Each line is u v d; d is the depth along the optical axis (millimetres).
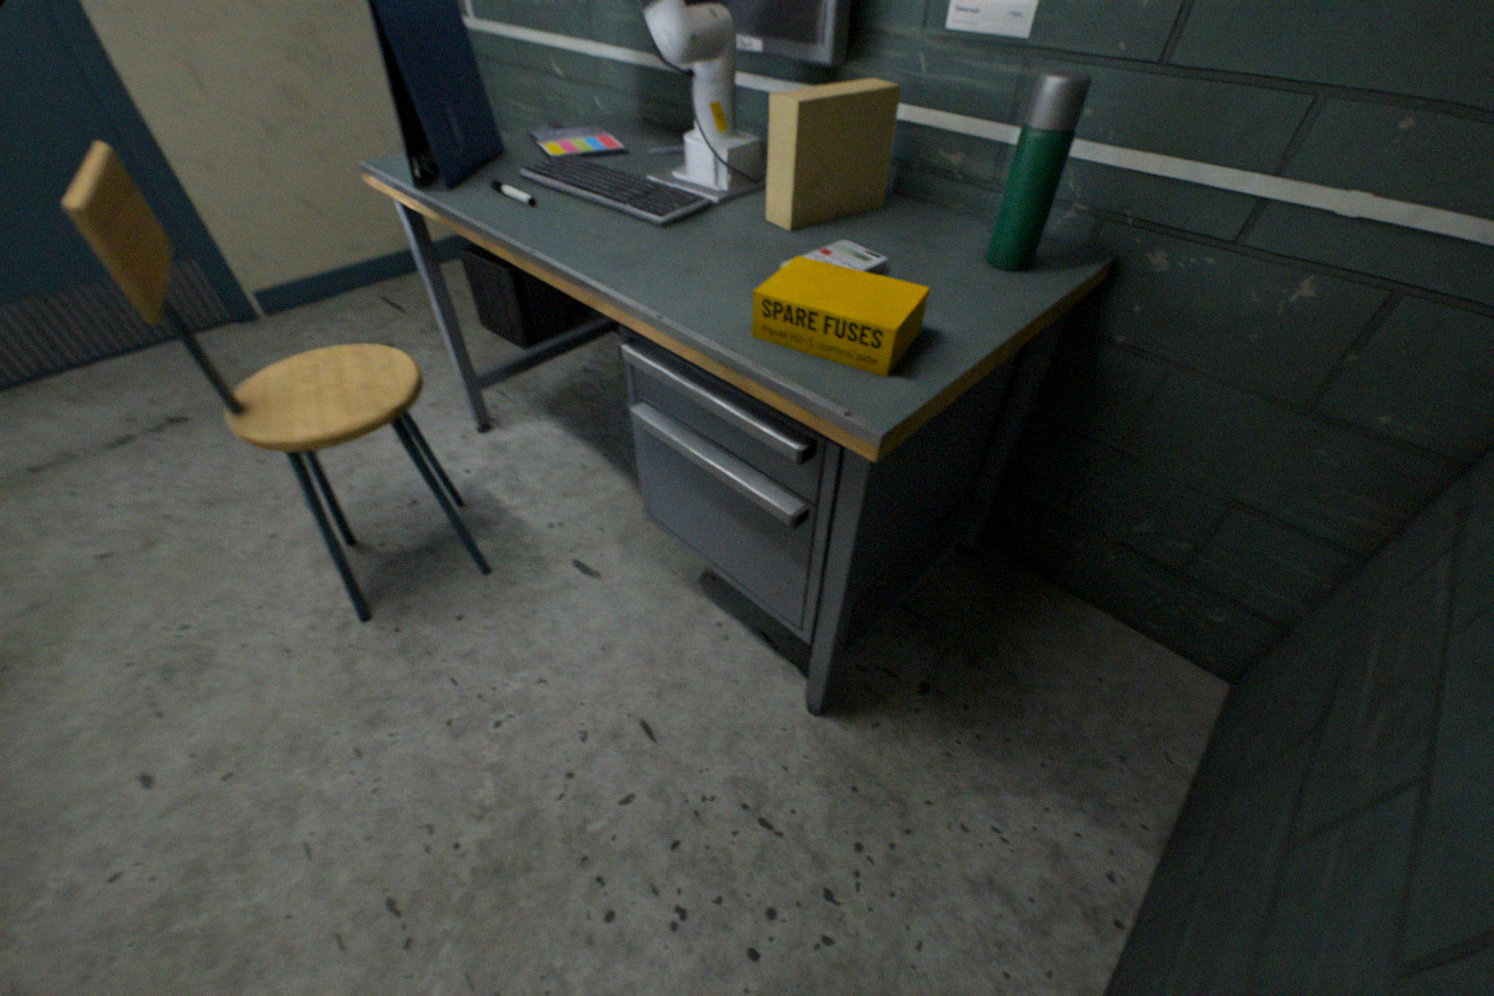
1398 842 536
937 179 1191
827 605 990
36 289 1912
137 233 905
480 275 2130
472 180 1280
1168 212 966
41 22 1661
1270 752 898
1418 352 853
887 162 1150
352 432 1082
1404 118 760
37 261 1886
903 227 1124
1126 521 1270
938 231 1113
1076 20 929
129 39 1796
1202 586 1226
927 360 788
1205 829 944
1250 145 866
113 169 915
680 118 1565
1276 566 1113
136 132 1896
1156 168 946
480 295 2208
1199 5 833
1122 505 1259
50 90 1741
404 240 2582
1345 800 650
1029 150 882
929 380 755
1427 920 453
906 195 1251
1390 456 928
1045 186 903
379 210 2462
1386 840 553
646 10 1034
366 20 2158
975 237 1095
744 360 779
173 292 2145
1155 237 994
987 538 1552
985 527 1539
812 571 963
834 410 704
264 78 2043
